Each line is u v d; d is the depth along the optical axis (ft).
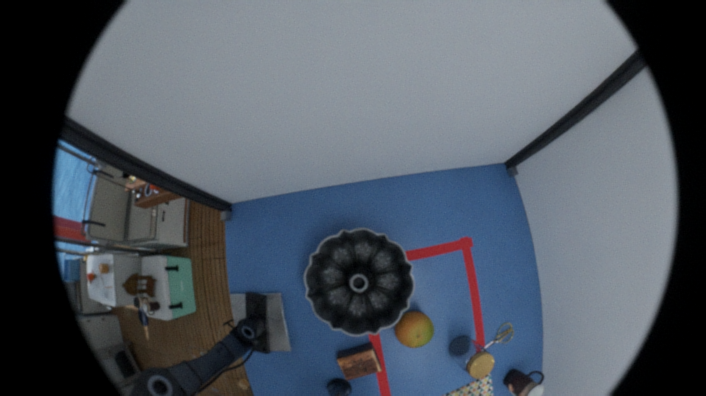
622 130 0.614
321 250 1.510
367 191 1.921
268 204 1.887
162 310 3.006
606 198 0.845
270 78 0.645
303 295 1.653
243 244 1.773
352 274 1.465
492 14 0.439
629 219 0.641
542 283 1.584
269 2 0.361
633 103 0.465
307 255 1.755
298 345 1.514
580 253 1.114
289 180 1.634
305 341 1.528
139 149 0.695
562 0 0.283
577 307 1.065
